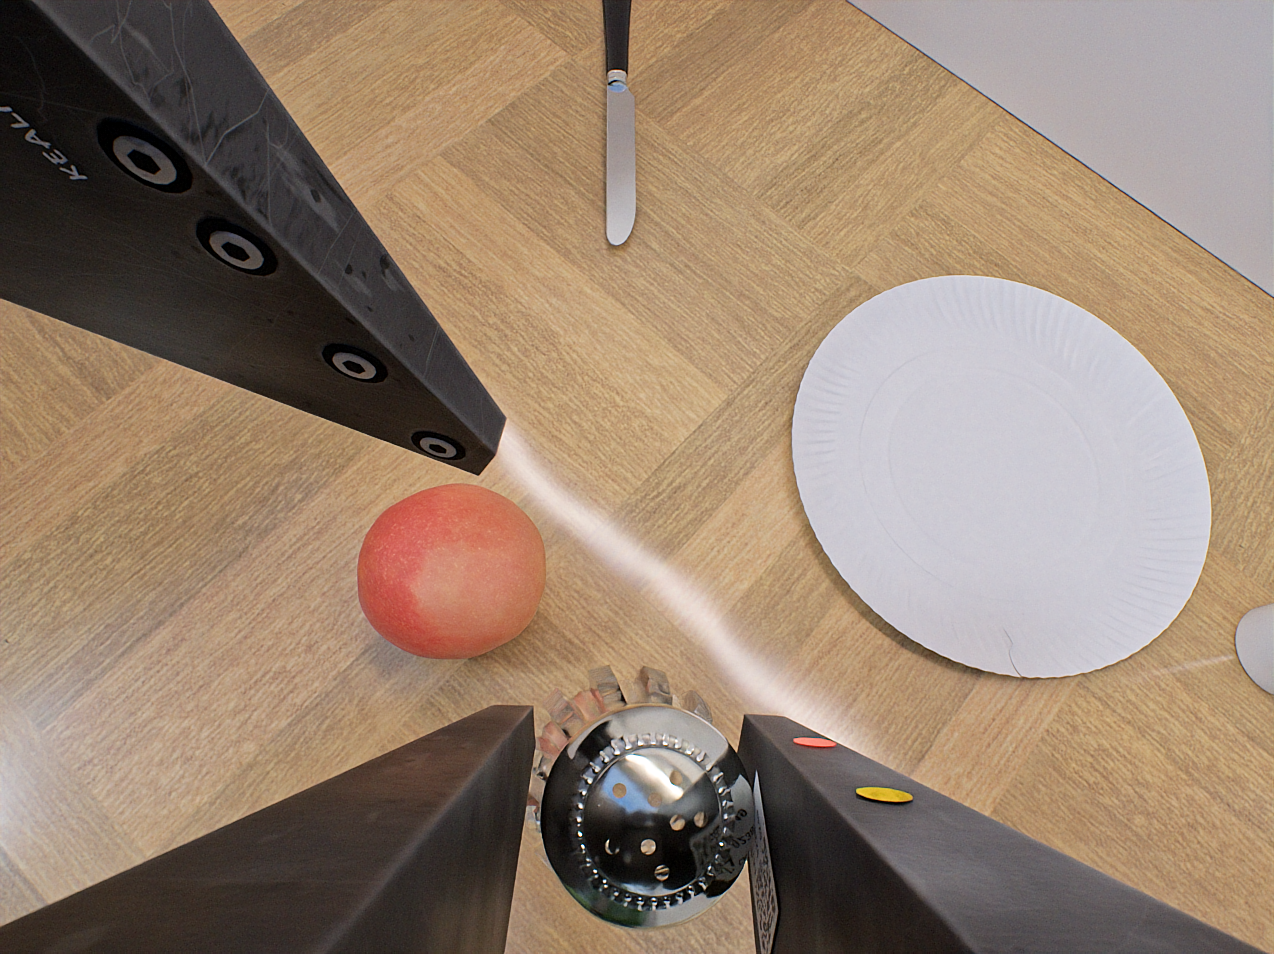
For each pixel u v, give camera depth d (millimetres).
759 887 105
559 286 454
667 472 420
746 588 401
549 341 441
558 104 499
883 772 88
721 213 480
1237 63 418
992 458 437
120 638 369
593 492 412
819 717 382
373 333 95
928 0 511
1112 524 429
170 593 378
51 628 368
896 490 426
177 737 357
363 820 62
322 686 369
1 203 85
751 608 398
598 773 107
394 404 110
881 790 78
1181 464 438
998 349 462
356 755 360
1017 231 494
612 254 464
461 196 470
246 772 354
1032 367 459
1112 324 475
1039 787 379
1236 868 373
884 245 482
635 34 525
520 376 432
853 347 450
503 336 440
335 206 89
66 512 387
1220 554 429
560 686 378
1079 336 464
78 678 362
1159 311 481
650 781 105
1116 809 378
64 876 334
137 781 349
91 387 411
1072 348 464
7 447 396
